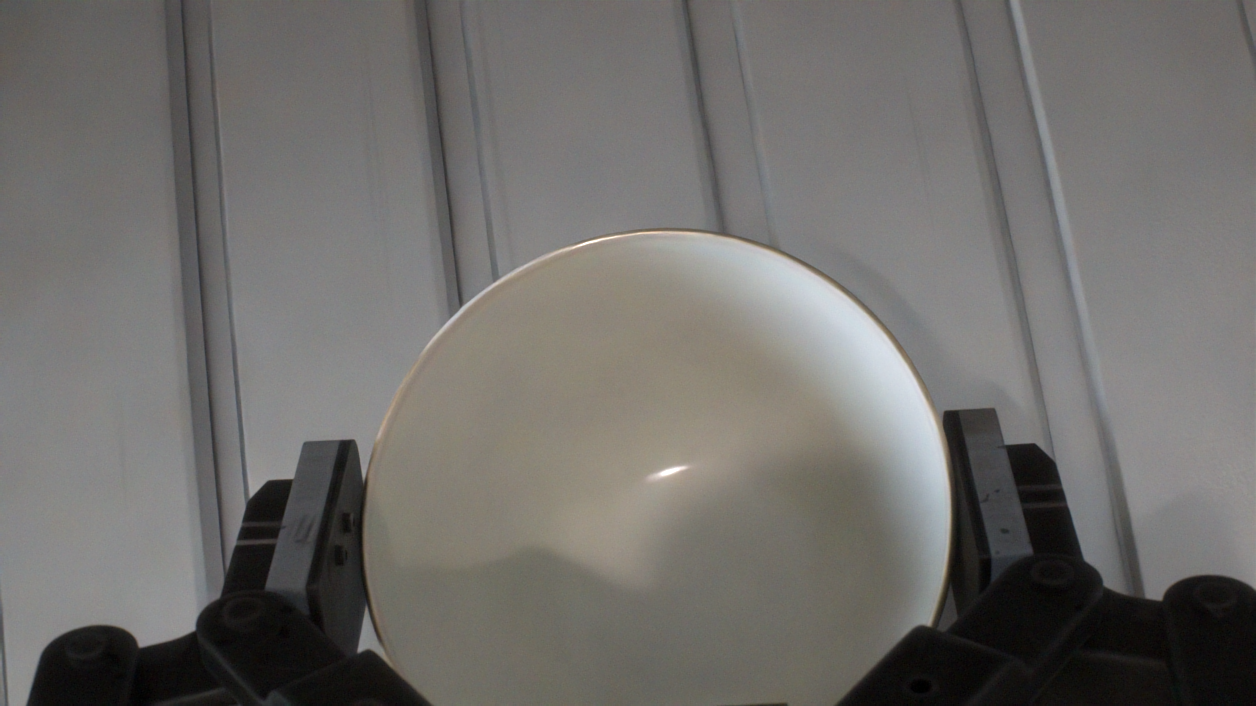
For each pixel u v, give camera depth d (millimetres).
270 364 361
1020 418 336
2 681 365
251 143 374
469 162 379
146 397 363
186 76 394
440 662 293
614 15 369
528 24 372
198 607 350
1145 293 338
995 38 369
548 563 327
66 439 363
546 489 326
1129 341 337
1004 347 340
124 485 359
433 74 385
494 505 317
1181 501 328
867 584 313
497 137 366
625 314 310
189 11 398
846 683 302
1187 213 341
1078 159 347
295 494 278
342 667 234
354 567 285
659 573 328
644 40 367
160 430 361
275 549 267
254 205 370
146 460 360
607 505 331
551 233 359
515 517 322
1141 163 345
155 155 377
